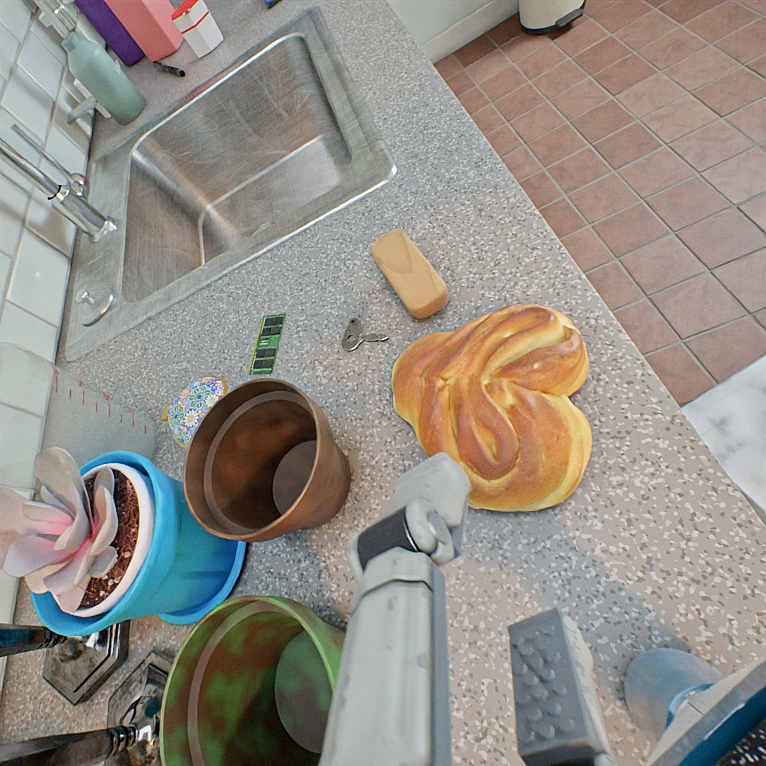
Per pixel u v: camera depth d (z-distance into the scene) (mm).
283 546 349
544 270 351
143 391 504
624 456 275
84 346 590
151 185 817
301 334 435
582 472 260
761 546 232
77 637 365
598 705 92
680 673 173
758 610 223
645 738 221
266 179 884
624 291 1228
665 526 252
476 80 1857
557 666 97
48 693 388
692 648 227
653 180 1329
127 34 945
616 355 302
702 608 232
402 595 63
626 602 246
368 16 637
